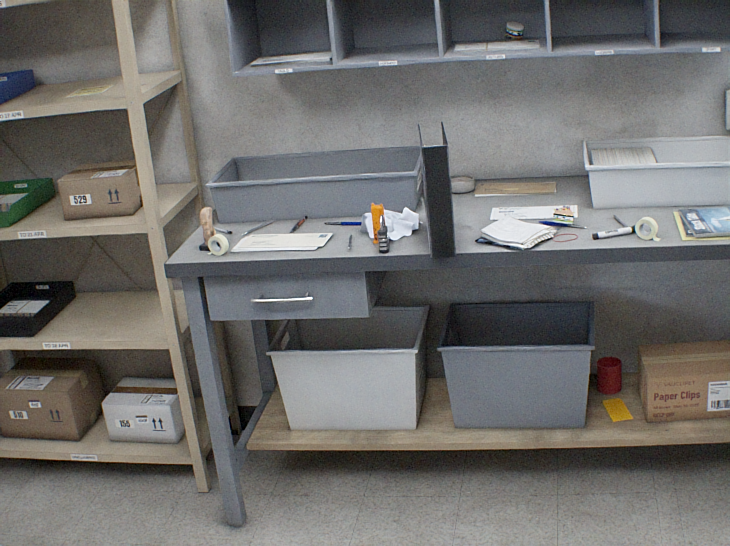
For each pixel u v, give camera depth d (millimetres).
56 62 3265
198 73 3208
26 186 3388
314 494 3235
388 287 3383
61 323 3306
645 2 2848
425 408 3249
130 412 3319
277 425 3233
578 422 3026
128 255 3489
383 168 3164
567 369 2952
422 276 3350
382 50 2994
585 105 3059
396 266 2632
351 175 2890
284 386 3127
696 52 2943
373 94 3150
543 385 2991
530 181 3125
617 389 3202
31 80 3219
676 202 2777
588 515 2970
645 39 2827
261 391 3607
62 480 3427
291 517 3122
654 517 2916
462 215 2874
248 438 3215
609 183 2782
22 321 3336
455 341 3240
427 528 3001
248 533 3057
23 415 3399
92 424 3498
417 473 3297
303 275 2731
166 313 3063
